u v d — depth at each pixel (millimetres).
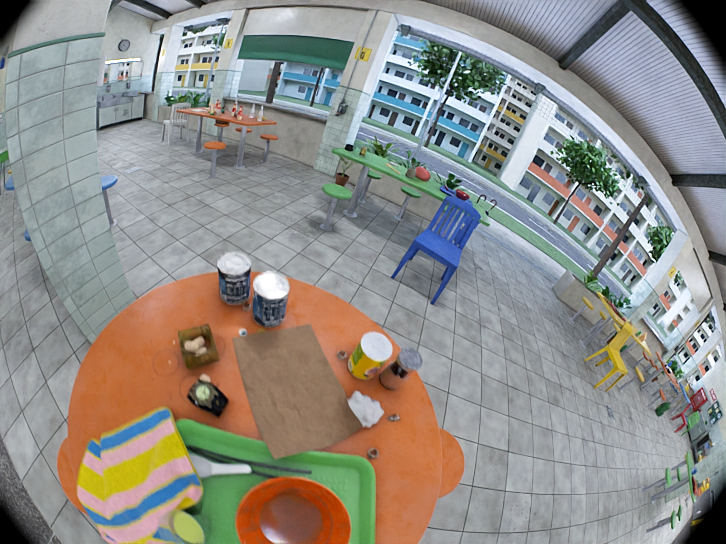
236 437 344
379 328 703
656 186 1686
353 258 2254
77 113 333
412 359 507
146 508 160
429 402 555
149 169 2385
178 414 342
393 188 3630
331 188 2230
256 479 308
